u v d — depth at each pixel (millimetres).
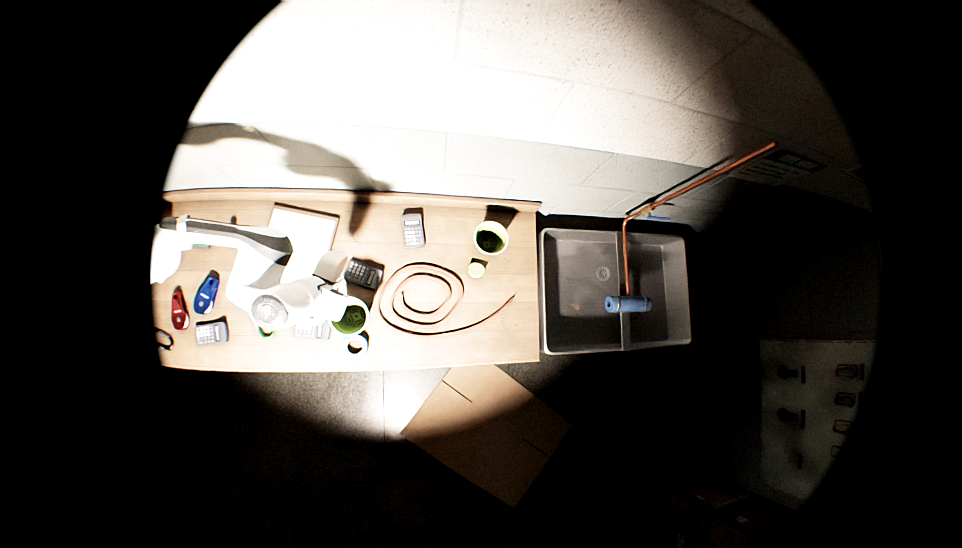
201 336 886
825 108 563
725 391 2161
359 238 1069
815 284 1574
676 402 2323
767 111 616
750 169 893
